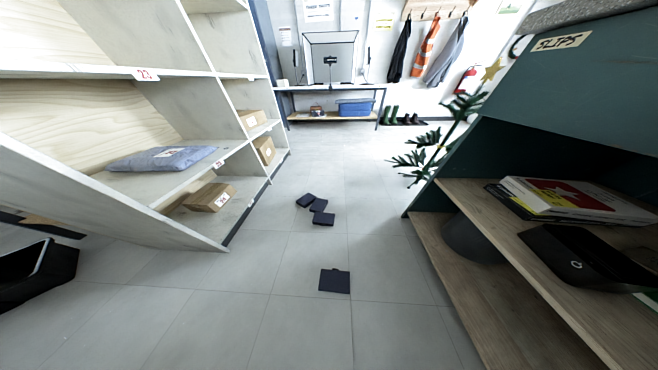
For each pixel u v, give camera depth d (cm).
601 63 20.3
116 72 33.2
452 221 60.4
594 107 20.7
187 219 75.1
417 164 105.5
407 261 64.9
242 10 80.7
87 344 46.0
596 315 23.8
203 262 66.4
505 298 47.0
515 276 52.1
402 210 90.0
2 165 26.0
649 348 20.8
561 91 23.8
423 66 203.3
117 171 53.3
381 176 122.0
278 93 197.3
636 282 22.6
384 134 214.5
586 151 45.1
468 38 190.6
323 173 127.9
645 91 17.3
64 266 62.2
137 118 65.5
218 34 89.0
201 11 80.6
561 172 52.0
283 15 183.9
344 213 89.0
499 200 45.9
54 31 46.0
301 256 67.7
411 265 63.4
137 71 36.5
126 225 47.1
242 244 73.4
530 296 47.3
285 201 99.0
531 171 52.4
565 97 23.4
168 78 61.4
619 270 24.0
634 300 25.2
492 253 48.0
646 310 24.1
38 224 66.5
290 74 231.5
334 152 164.7
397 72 214.3
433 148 168.1
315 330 47.5
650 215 33.2
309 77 196.5
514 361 36.6
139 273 63.1
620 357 20.2
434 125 249.3
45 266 56.3
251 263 65.6
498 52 199.2
